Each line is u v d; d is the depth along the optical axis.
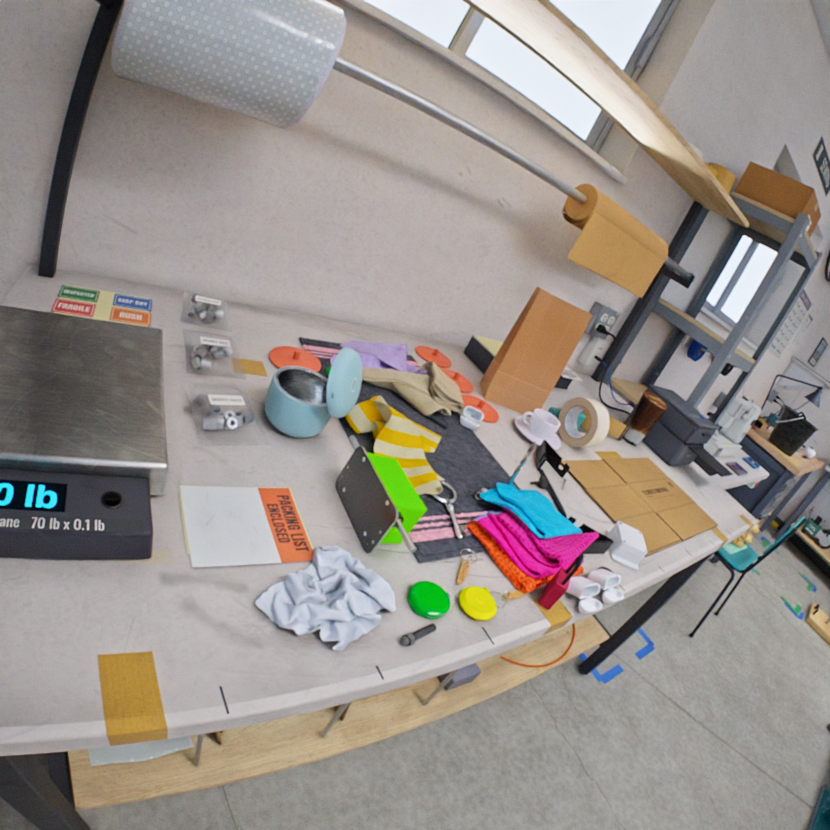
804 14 1.245
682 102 1.247
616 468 1.110
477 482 0.785
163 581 0.370
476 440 0.912
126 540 0.348
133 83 0.597
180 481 0.483
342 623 0.436
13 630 0.245
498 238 1.229
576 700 1.494
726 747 1.488
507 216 1.201
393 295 1.169
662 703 1.619
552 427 1.024
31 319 0.462
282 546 0.483
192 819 0.684
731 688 1.841
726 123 1.400
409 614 0.489
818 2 1.192
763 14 1.163
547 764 1.209
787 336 3.001
